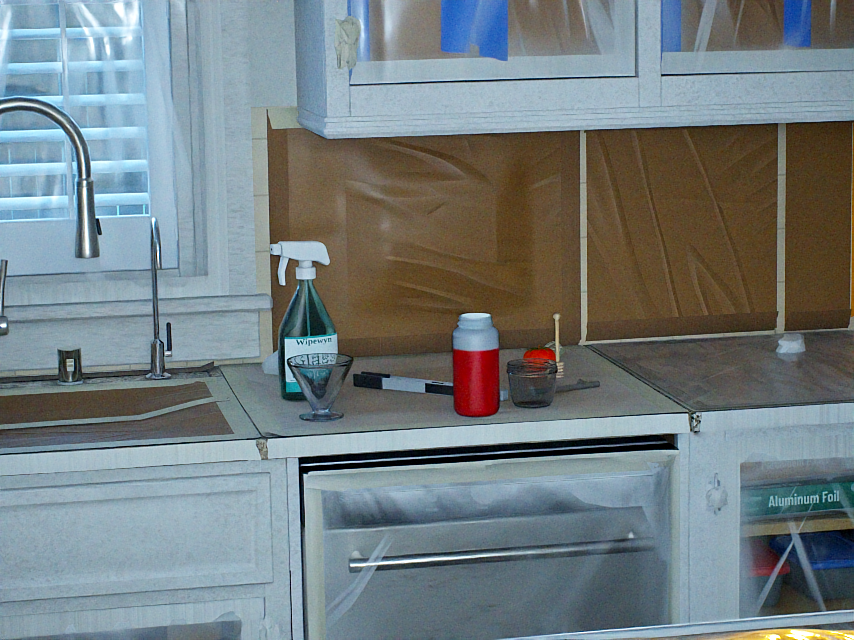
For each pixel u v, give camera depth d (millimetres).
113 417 3607
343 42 3551
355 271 3967
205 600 3387
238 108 3880
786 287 4130
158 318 3826
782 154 4099
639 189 4053
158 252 3697
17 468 3267
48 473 3308
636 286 4081
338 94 3593
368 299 3976
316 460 3434
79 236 3784
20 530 3292
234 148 3890
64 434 3495
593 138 4021
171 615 3391
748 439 3521
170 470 3344
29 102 3727
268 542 3369
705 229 4091
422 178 3954
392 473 3379
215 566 3364
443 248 3973
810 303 4143
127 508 3322
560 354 3948
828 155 4106
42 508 3297
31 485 3306
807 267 4131
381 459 3439
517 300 4037
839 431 3550
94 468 3290
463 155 3972
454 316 4022
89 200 3777
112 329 3896
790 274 4128
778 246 4125
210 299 3892
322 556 3374
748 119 3731
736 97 3727
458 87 3630
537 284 4043
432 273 3980
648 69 3689
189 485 3331
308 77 3762
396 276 3969
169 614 3390
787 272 4126
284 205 3928
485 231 3983
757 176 4094
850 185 4124
